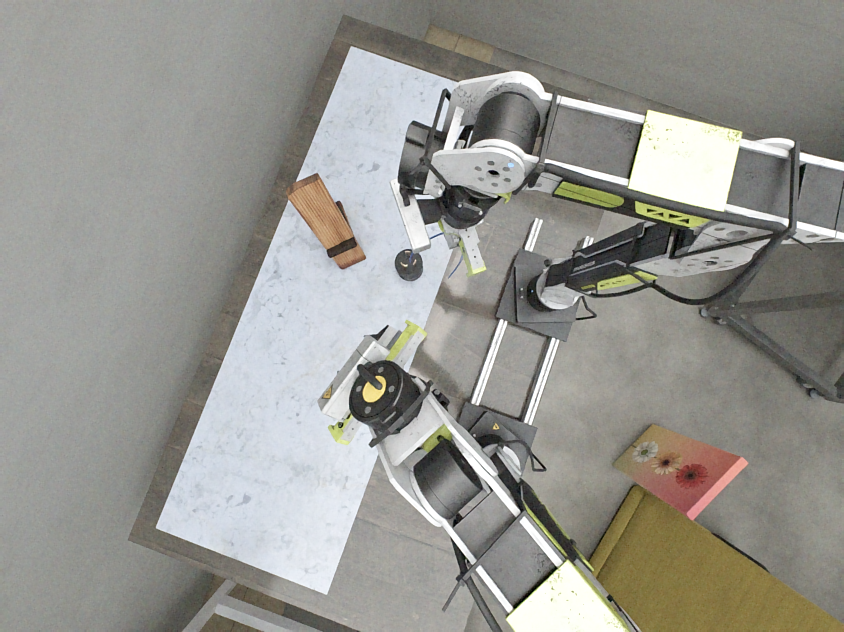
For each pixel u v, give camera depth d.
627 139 0.217
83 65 0.402
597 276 0.398
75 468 0.585
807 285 1.468
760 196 0.210
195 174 0.610
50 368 0.487
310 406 0.683
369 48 0.741
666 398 1.433
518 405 0.683
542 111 0.230
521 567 0.226
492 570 0.228
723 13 1.137
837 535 1.391
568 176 0.206
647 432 1.405
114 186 0.484
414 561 0.661
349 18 0.746
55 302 0.463
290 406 0.683
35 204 0.405
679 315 1.459
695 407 1.430
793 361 1.332
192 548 0.664
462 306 0.698
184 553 0.663
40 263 0.430
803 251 1.479
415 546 0.663
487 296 0.700
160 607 1.051
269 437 0.679
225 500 0.670
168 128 0.531
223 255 0.758
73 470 0.582
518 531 0.231
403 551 0.663
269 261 0.705
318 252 0.706
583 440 1.421
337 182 0.718
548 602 0.217
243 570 0.661
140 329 0.613
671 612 1.000
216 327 0.696
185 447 0.678
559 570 0.220
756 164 0.212
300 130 0.727
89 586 0.719
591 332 1.455
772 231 0.201
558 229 0.710
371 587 0.658
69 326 0.492
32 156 0.387
